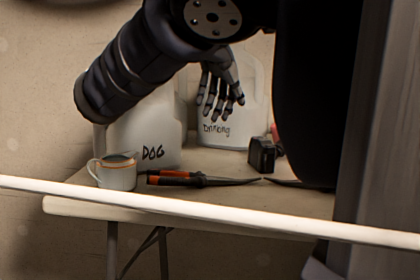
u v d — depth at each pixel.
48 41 1.707
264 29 1.010
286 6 0.498
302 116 0.528
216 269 1.817
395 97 0.394
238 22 0.600
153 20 0.658
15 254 2.102
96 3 1.606
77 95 0.903
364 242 0.219
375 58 0.394
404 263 0.437
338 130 0.518
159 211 0.259
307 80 0.513
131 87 0.791
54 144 1.847
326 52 0.497
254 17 0.584
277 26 0.512
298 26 0.499
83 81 0.888
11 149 1.917
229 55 1.100
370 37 0.396
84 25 1.645
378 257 0.444
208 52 0.676
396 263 0.440
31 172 1.925
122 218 1.156
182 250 1.834
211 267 1.821
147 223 1.141
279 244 1.703
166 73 0.742
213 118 1.218
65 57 1.708
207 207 0.247
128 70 0.758
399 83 0.390
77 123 1.785
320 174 0.542
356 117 0.421
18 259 2.107
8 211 2.031
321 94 0.513
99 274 1.997
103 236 1.925
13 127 1.878
